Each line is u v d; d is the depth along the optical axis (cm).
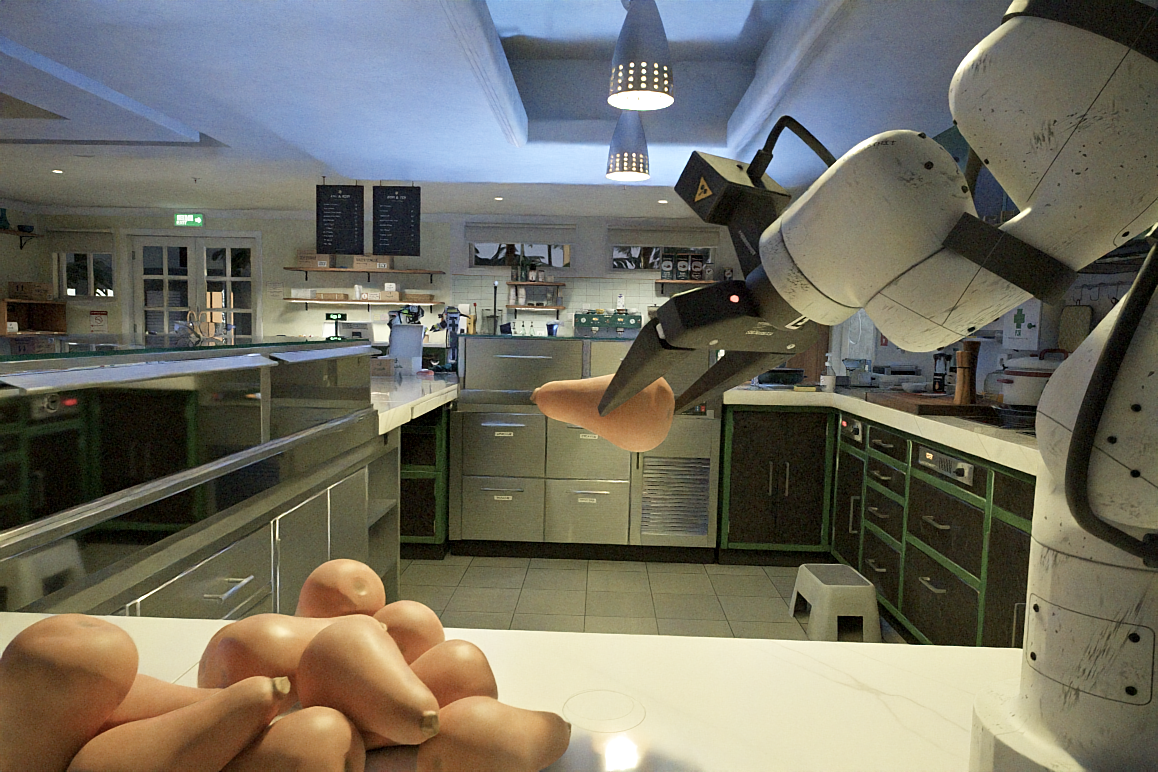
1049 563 38.1
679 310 48.5
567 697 60.2
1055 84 35.6
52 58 304.9
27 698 40.1
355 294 845.8
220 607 148.9
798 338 53.4
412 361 429.9
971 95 38.7
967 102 39.0
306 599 60.6
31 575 94.9
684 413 380.4
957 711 59.4
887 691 62.5
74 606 106.4
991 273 37.9
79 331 874.6
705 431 381.3
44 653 40.8
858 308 45.9
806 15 220.7
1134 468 27.5
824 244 42.8
